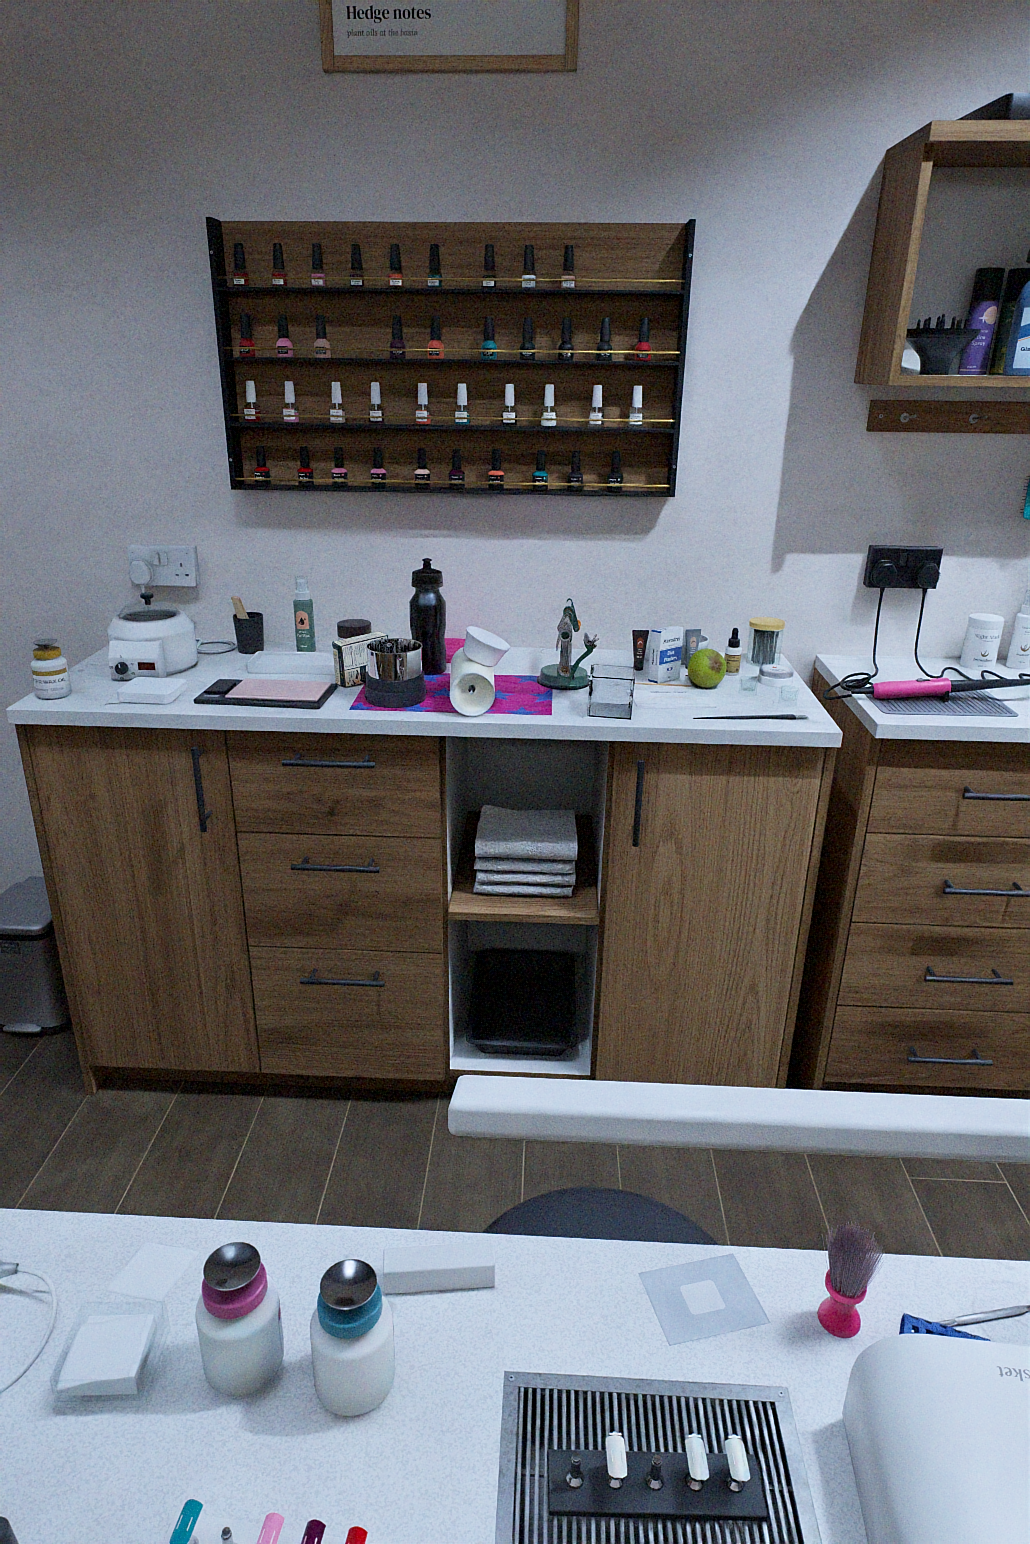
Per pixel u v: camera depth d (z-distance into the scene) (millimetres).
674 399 1946
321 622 2193
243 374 1997
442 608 1944
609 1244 876
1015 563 2064
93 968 2001
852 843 1868
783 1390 753
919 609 2112
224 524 2121
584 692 1894
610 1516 667
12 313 1980
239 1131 2036
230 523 2119
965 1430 629
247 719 1751
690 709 1807
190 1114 2080
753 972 1921
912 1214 1855
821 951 2053
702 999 1952
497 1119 406
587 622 2161
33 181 1887
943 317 1782
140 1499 676
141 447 2068
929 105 1765
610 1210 1183
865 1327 803
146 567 2114
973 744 1772
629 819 1809
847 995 1991
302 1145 2002
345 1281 722
